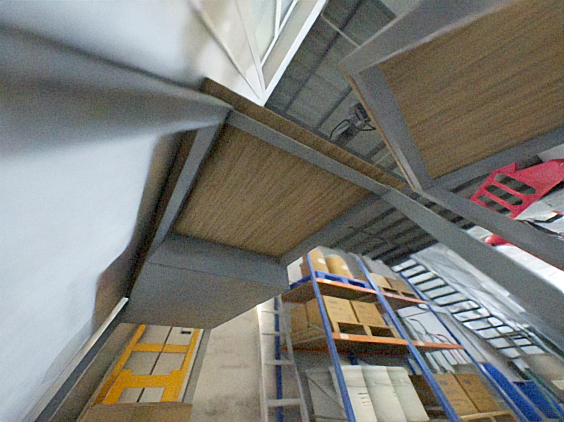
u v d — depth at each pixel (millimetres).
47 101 55
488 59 287
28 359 323
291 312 2470
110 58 136
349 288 2433
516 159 384
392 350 2574
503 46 277
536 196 776
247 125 309
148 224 530
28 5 85
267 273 605
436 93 319
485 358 3796
